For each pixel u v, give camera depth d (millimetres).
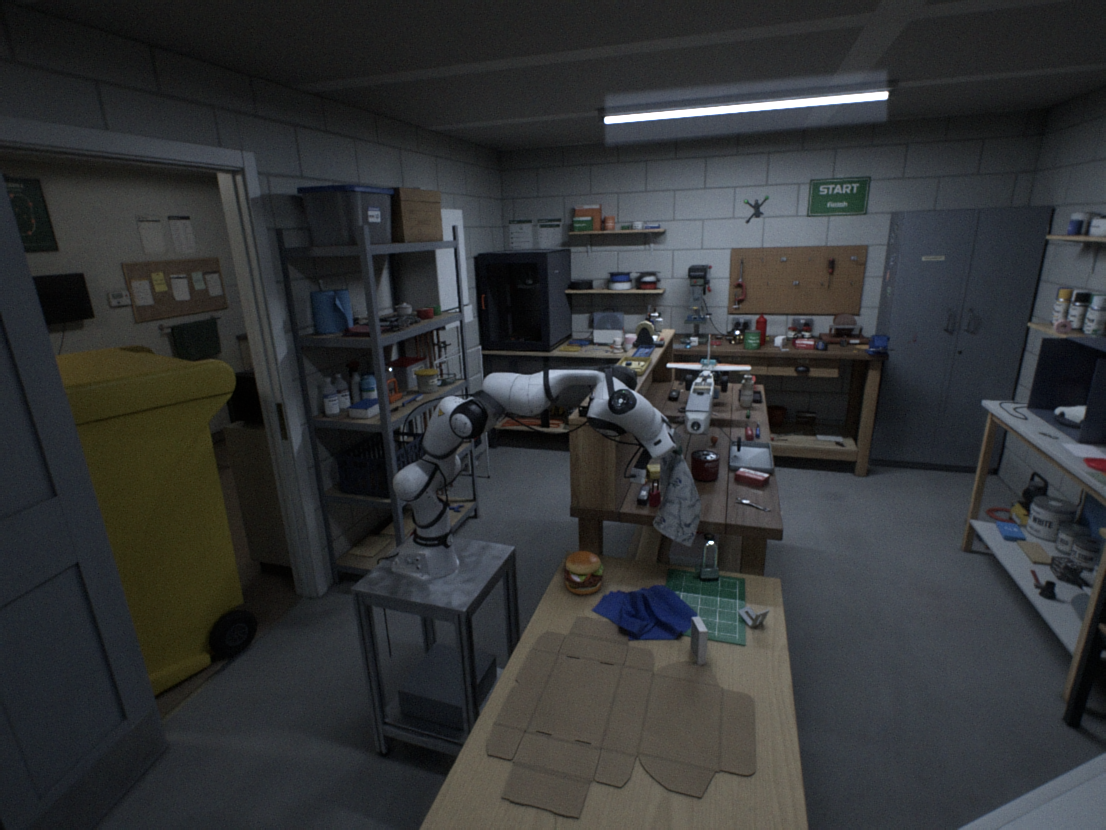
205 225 5131
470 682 1813
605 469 1827
